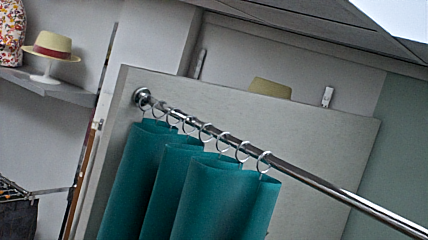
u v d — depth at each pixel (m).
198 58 2.254
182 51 2.203
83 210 1.125
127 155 0.991
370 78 1.865
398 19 0.900
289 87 1.834
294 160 1.547
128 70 1.058
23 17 2.587
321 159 1.644
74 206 2.437
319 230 1.773
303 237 1.718
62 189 2.574
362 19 1.043
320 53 1.967
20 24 2.532
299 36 2.001
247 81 2.130
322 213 1.752
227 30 2.186
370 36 1.351
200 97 1.214
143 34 2.319
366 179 1.865
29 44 2.852
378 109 1.848
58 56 2.409
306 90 1.993
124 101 1.075
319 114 1.560
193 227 0.840
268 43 2.083
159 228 0.944
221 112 1.276
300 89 2.006
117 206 1.000
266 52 2.087
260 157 0.810
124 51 2.376
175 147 0.954
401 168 1.802
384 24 1.018
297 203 1.630
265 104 1.378
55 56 2.399
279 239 1.625
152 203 0.928
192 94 1.194
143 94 1.084
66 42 2.436
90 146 2.399
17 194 2.572
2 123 2.960
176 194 0.941
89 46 2.611
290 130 1.488
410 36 1.088
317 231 1.766
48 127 2.757
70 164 2.664
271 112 1.406
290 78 2.029
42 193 2.468
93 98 2.543
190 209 0.842
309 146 1.577
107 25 2.549
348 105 1.905
